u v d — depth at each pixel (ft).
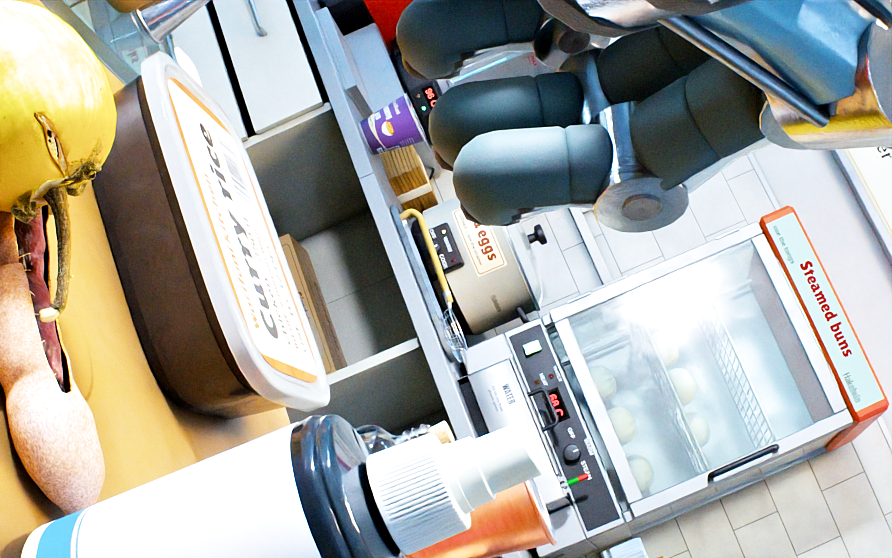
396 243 6.202
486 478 0.882
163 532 0.851
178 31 6.988
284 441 0.880
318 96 6.610
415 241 6.806
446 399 5.876
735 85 0.504
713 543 6.950
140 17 2.174
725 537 6.944
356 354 7.816
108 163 1.540
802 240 6.081
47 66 1.020
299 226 7.951
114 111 1.108
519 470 0.882
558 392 6.192
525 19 0.617
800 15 0.358
